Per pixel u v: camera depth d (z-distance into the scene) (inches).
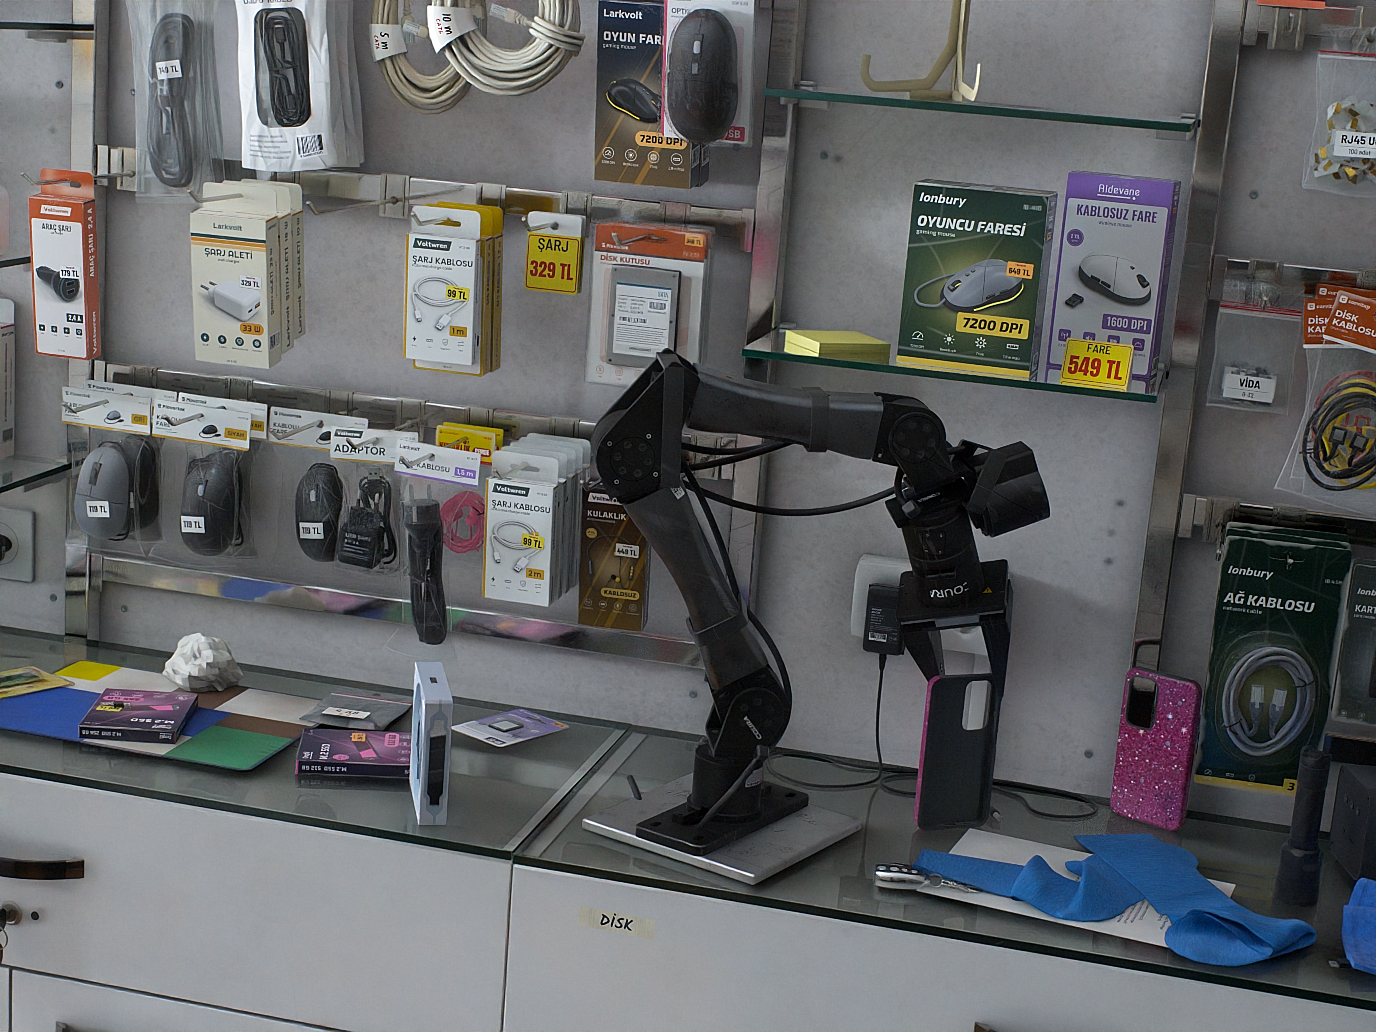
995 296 78.95
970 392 86.55
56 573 98.46
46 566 98.51
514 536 85.90
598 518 86.26
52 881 81.81
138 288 94.63
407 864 77.95
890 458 76.51
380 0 85.85
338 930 79.19
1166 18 81.90
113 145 93.57
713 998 75.85
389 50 86.01
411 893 78.15
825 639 90.09
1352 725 85.45
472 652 94.16
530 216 85.82
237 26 91.10
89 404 90.18
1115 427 85.42
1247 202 82.51
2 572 98.73
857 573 87.47
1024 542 87.22
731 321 88.39
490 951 77.82
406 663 95.04
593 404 90.55
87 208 87.10
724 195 87.42
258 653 96.73
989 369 79.53
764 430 75.77
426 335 85.06
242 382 93.28
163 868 80.49
